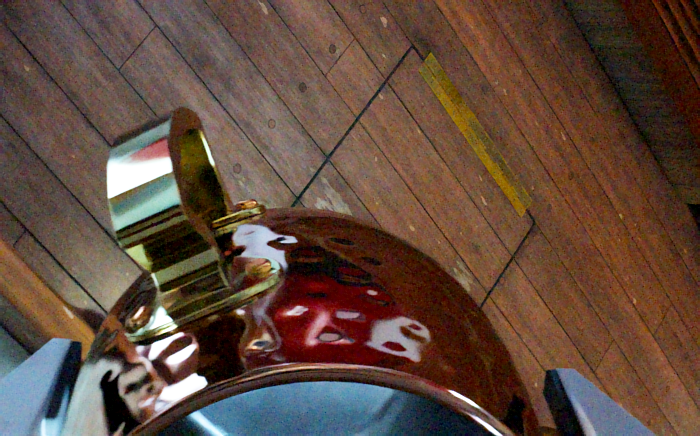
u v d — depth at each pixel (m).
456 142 1.930
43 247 1.522
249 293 0.234
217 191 0.278
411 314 0.235
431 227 1.911
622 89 2.143
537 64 2.029
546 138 2.054
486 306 1.996
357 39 1.797
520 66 2.005
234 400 0.321
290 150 1.739
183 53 1.623
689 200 2.274
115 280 1.586
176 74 1.619
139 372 0.230
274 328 0.226
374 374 0.215
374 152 1.832
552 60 2.050
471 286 1.972
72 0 1.519
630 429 0.221
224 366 0.220
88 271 1.561
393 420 0.324
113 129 1.568
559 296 2.102
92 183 1.556
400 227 1.873
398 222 1.870
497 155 1.985
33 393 0.215
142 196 0.226
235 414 0.323
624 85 2.132
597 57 2.116
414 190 1.884
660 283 2.274
